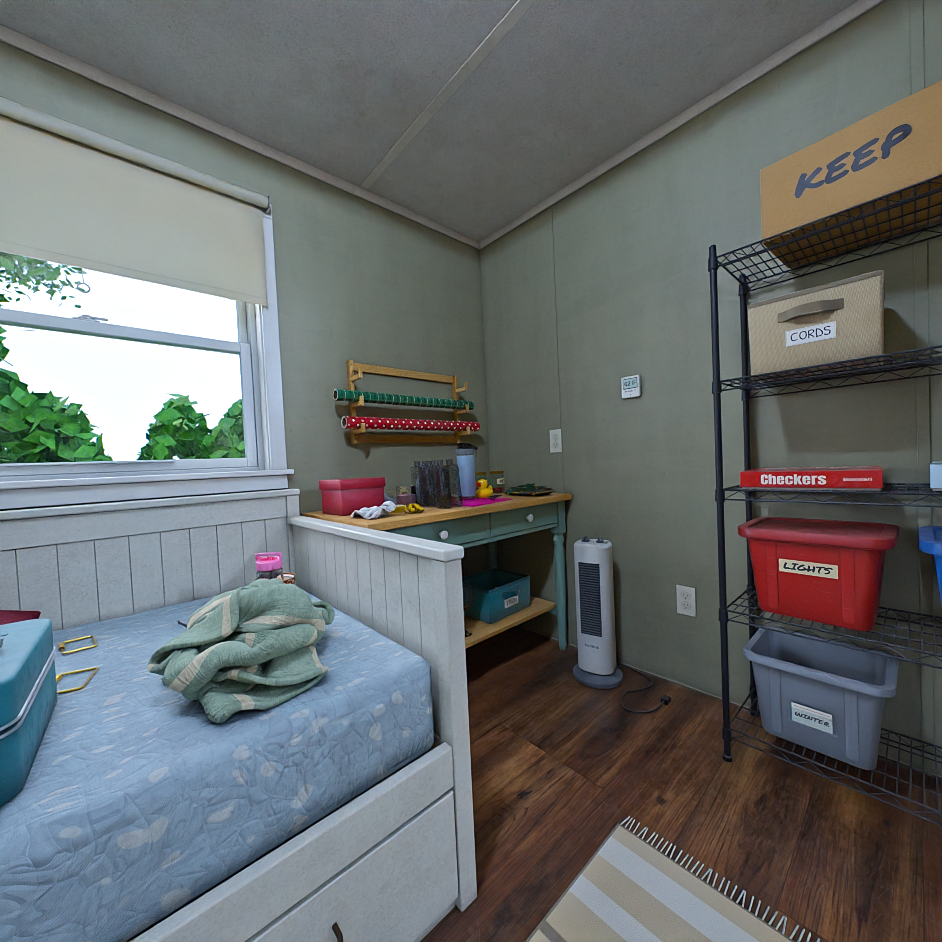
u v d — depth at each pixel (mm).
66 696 757
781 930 779
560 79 1347
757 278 1331
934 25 1052
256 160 1544
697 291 1501
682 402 1561
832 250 1169
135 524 1231
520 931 798
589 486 1883
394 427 1833
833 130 1205
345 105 1406
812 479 1051
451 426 2049
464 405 2110
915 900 819
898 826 979
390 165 1698
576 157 1701
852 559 1009
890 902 817
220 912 551
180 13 1102
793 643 1295
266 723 649
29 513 1075
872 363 999
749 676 1443
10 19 1096
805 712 1099
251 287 1502
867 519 1196
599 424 1828
